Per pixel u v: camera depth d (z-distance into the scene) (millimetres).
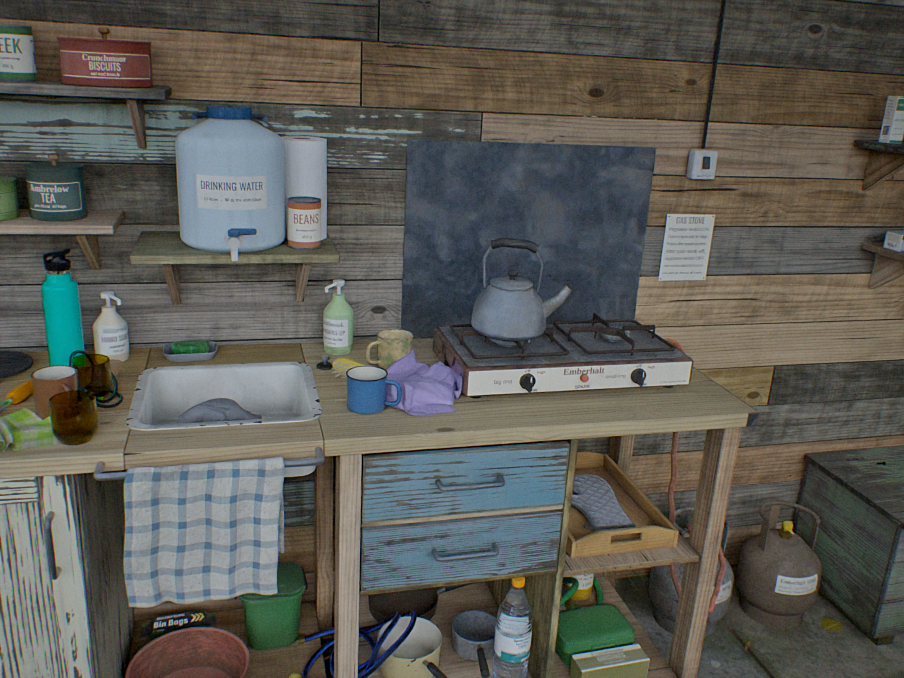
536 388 1821
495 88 2036
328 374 1908
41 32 1746
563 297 1859
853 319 2557
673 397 1891
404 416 1708
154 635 2144
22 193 1834
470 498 1745
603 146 2152
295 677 1940
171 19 1801
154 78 1831
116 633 1911
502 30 1993
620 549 1968
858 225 2449
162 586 1523
